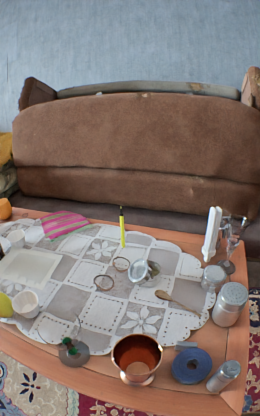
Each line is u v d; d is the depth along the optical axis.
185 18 1.062
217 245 0.646
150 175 1.028
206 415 0.273
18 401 0.613
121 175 1.059
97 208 1.212
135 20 1.153
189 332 0.451
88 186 1.151
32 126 1.095
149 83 1.212
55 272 0.627
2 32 1.281
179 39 1.184
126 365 0.374
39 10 1.140
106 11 1.131
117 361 0.331
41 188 1.265
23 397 0.638
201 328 0.459
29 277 0.607
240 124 0.807
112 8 1.108
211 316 0.484
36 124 1.081
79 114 0.995
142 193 1.080
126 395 0.332
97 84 1.308
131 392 0.337
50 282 0.592
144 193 1.078
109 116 0.958
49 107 1.035
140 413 0.624
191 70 1.307
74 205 1.250
